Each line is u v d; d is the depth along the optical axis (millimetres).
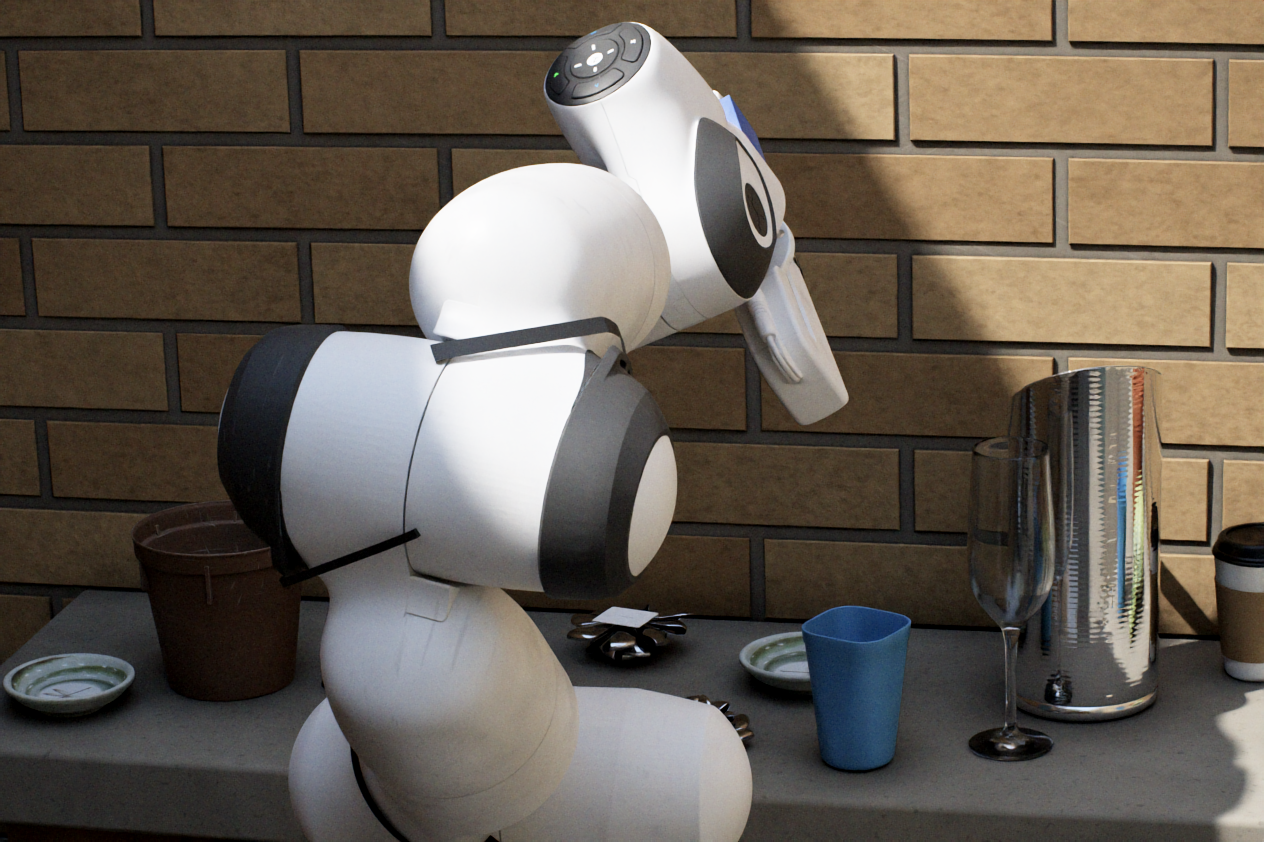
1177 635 2481
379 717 1563
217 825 2309
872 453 2489
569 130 1930
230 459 1551
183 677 2412
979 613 2506
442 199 2507
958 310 2442
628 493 1512
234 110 2520
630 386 1547
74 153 2557
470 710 1566
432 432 1519
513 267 1570
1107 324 2421
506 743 1608
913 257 2438
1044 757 2260
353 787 1781
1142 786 2205
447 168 2500
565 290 1576
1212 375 2416
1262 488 2430
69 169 2562
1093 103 2377
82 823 2333
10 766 2332
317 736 1818
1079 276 2415
